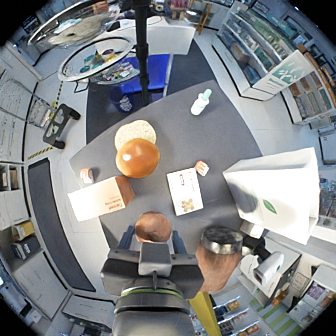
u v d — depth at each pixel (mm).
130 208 306
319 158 2013
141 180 312
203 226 331
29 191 1049
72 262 1115
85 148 293
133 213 307
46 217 1089
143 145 250
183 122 329
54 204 1123
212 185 336
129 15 296
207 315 710
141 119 314
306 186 104
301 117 1374
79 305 800
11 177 786
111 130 303
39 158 1098
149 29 344
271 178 173
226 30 1007
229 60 1267
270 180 177
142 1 84
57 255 1077
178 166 325
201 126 336
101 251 1201
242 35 765
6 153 619
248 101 1516
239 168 290
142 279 81
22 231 752
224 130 345
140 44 259
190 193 303
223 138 344
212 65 1456
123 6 181
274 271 176
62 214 1143
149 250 105
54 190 1136
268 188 187
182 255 129
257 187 216
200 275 95
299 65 435
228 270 202
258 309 668
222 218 339
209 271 216
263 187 199
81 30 106
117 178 207
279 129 1611
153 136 296
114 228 299
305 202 110
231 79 1490
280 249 918
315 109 963
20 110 775
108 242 1220
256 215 256
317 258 361
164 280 84
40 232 1052
